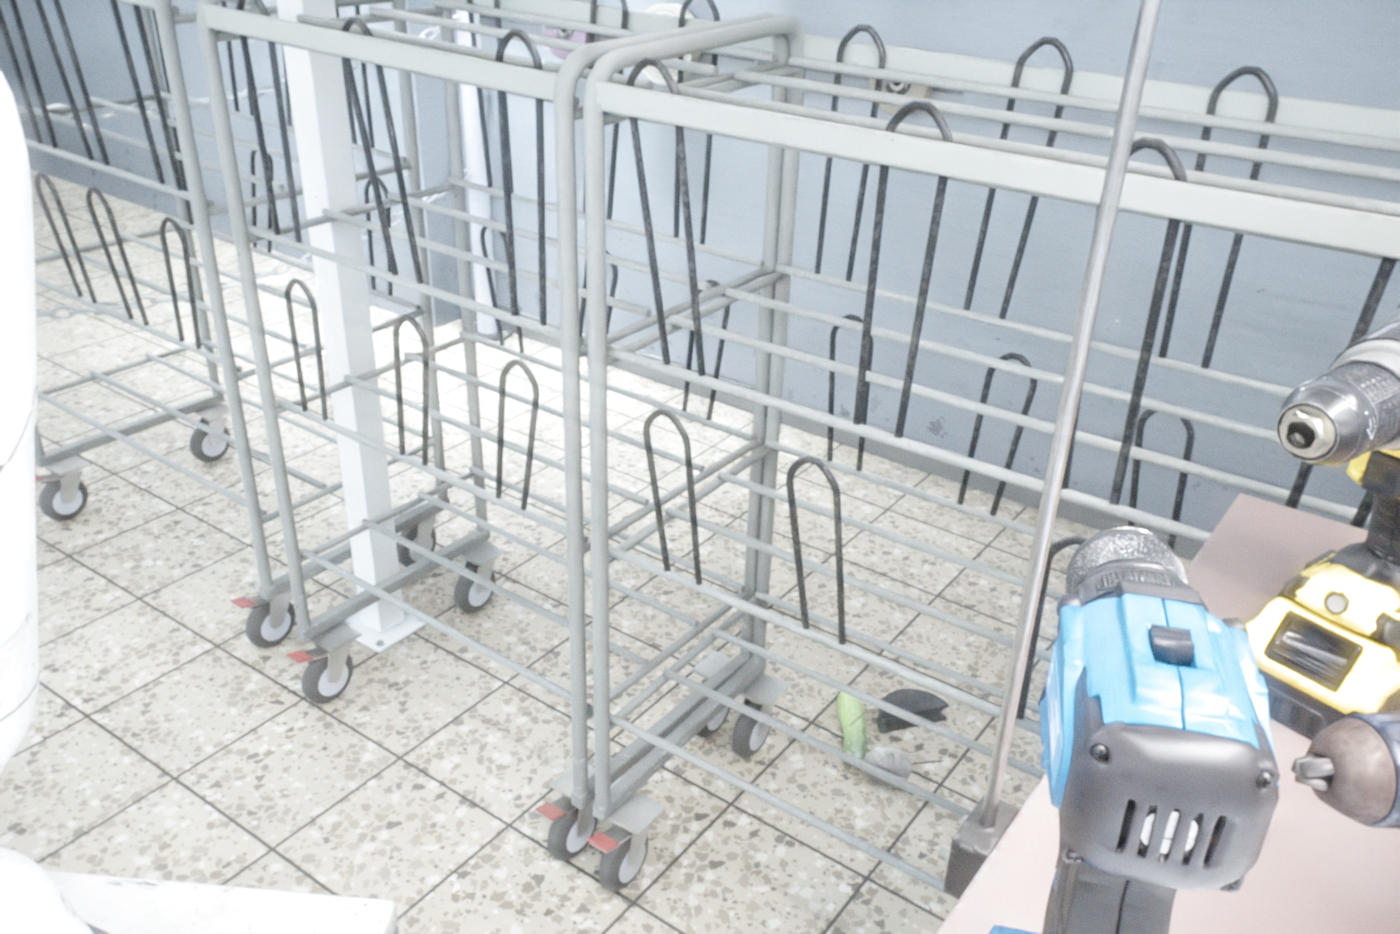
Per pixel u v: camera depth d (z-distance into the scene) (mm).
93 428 3014
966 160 1040
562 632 2327
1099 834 353
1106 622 391
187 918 579
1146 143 960
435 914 1730
